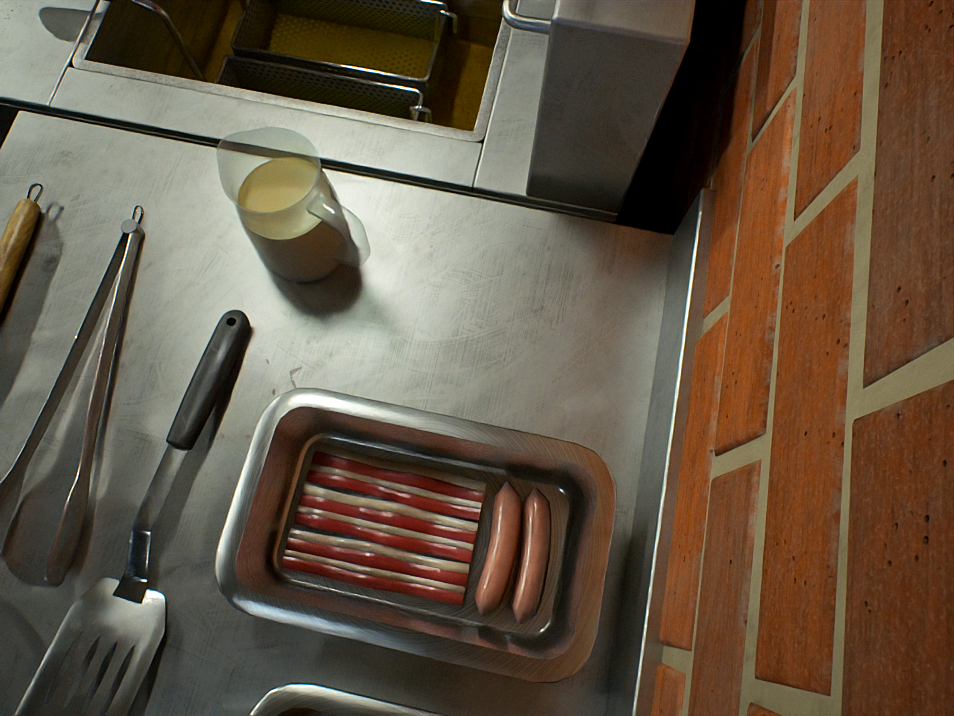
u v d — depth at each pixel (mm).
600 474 492
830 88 354
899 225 258
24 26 715
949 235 225
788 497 302
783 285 359
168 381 580
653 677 438
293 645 518
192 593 529
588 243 618
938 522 198
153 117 681
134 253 604
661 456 494
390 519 535
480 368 583
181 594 529
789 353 333
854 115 318
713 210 538
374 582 522
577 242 618
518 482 551
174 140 650
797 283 340
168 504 549
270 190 544
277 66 852
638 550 505
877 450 236
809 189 354
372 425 517
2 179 638
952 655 182
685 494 454
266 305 600
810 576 268
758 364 368
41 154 646
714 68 643
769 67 465
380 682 511
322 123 679
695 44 783
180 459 539
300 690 450
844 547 252
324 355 586
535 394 576
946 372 214
